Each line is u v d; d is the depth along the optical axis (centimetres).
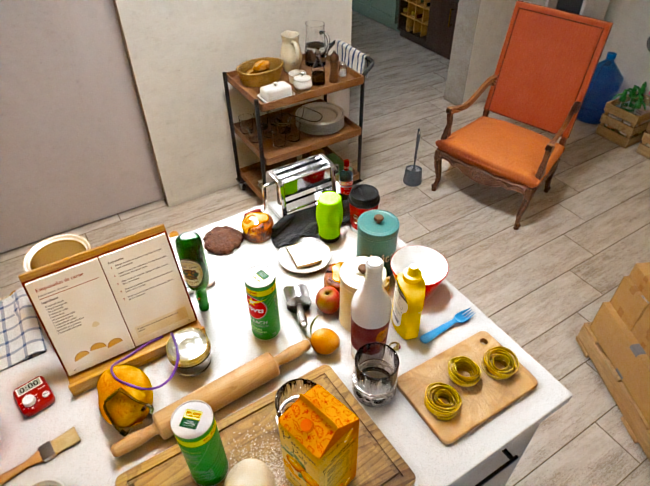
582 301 243.4
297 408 76.5
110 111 257.7
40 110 239.3
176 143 278.2
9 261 266.0
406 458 95.2
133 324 110.9
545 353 221.1
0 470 93.3
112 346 109.4
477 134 286.9
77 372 107.1
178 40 246.6
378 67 448.2
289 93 246.2
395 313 115.8
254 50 271.2
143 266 108.9
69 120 249.2
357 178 299.3
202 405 80.7
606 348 205.2
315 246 137.9
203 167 296.5
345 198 149.5
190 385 107.2
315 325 119.1
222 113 282.8
